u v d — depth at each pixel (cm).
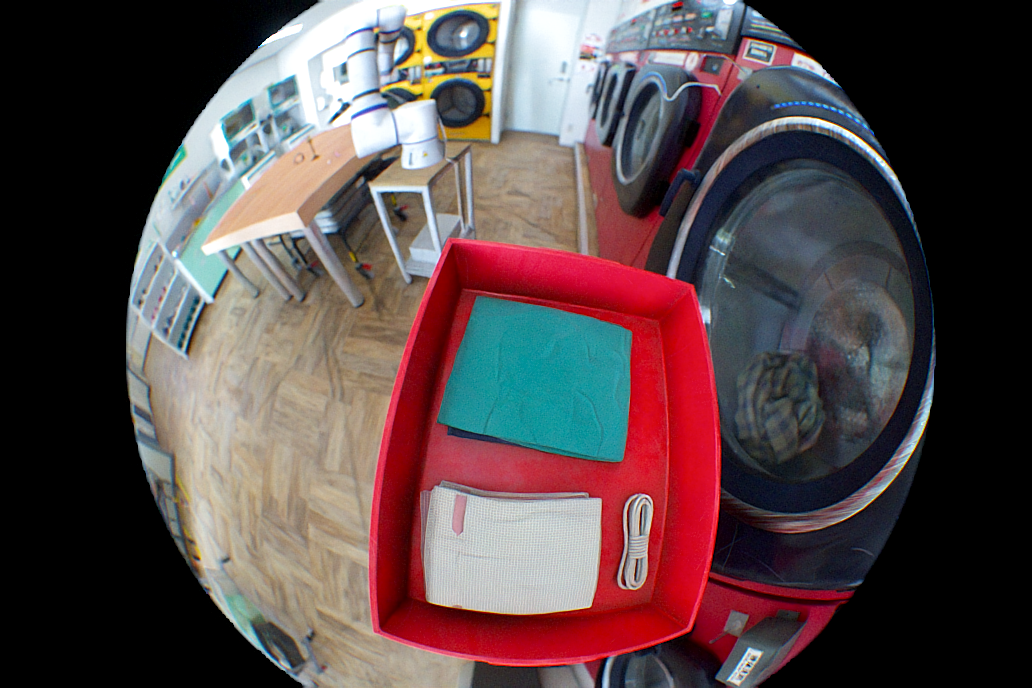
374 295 133.1
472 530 21.6
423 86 160.3
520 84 202.9
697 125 41.3
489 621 18.3
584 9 81.8
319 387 105.7
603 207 145.8
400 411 22.6
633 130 86.3
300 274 135.0
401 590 18.5
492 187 190.1
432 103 60.2
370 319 126.2
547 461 30.7
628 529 27.2
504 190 189.2
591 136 197.2
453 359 35.1
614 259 119.3
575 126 228.8
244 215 58.5
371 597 12.5
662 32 32.4
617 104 94.3
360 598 60.9
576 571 20.3
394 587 16.9
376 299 132.0
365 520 82.8
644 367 37.9
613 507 28.6
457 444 30.3
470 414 28.7
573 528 22.6
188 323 80.7
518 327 33.9
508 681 32.7
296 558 59.7
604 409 30.6
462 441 30.6
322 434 96.0
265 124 83.9
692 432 28.1
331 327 121.1
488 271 36.0
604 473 30.5
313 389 104.6
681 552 21.6
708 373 27.1
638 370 37.5
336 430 98.5
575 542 21.9
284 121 121.3
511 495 27.5
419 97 173.3
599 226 153.0
